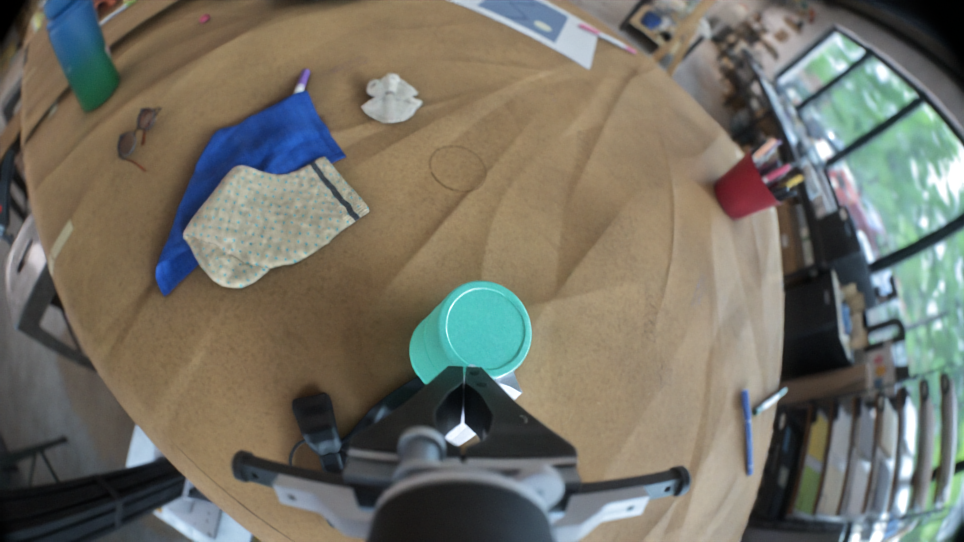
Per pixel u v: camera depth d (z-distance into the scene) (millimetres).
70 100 178
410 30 425
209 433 207
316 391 253
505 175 383
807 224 1421
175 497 358
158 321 213
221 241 238
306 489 90
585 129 468
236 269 250
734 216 554
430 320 227
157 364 203
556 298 355
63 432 495
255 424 226
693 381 394
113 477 222
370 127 345
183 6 302
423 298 308
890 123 1015
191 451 195
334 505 86
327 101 337
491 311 217
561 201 400
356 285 291
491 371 203
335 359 266
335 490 92
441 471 81
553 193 400
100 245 197
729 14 5148
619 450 326
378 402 261
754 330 491
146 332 205
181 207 235
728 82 4341
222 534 439
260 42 332
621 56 639
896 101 3783
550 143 429
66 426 515
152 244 226
